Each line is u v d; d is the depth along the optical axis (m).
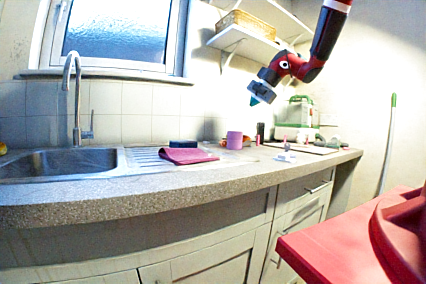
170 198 0.263
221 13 0.920
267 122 1.254
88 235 0.236
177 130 0.893
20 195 0.161
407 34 0.594
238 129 1.112
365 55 0.858
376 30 0.751
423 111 0.604
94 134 0.674
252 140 1.178
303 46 1.266
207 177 0.331
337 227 0.096
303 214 0.615
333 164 0.618
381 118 0.833
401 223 0.070
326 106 1.170
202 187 0.292
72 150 0.539
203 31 0.882
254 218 0.445
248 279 0.493
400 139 0.737
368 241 0.076
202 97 0.942
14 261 0.158
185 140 0.692
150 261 0.297
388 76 0.756
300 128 1.043
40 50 0.537
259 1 0.800
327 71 1.124
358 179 0.982
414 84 0.627
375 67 0.817
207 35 0.900
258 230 0.465
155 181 0.291
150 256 0.296
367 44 0.828
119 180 0.280
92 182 0.255
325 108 1.179
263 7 0.854
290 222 0.565
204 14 0.864
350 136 1.028
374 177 0.885
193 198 0.286
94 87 0.642
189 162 0.444
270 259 0.541
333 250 0.075
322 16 0.412
